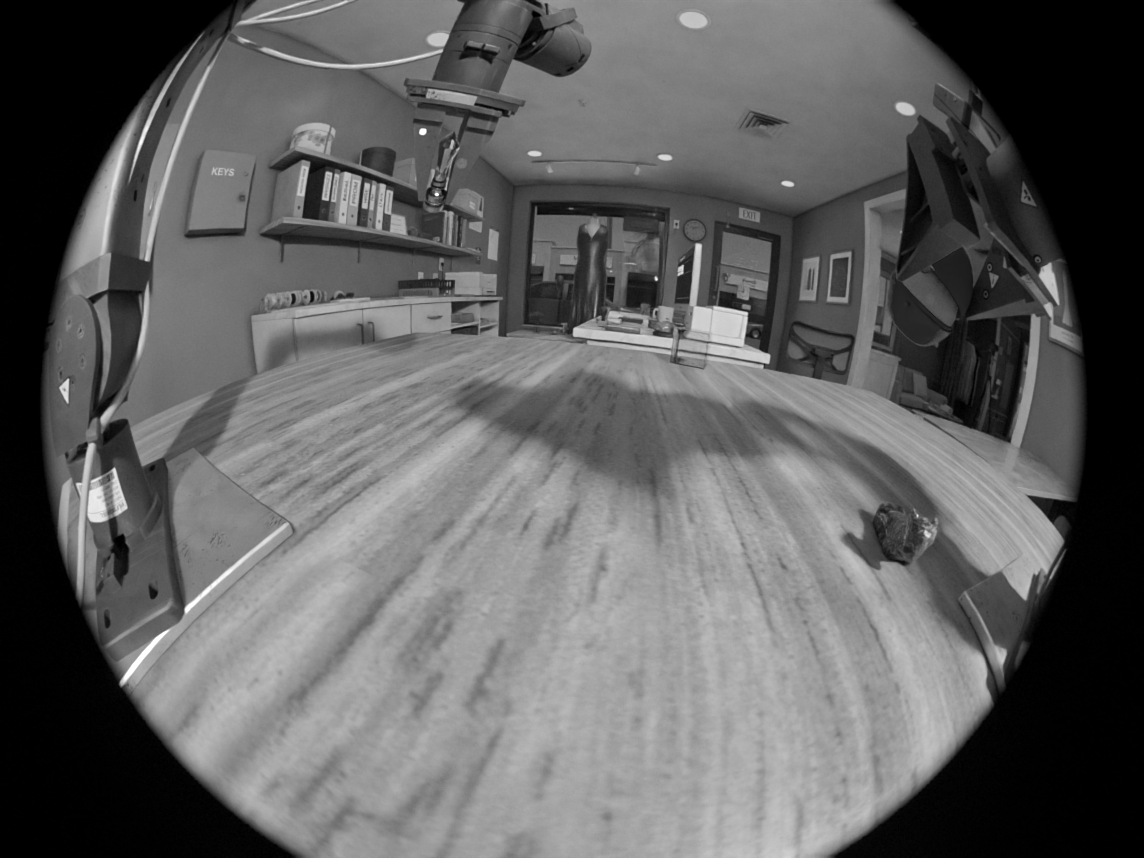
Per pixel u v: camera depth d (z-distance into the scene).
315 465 0.190
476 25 0.116
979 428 1.925
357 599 0.102
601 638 0.102
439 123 0.180
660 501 0.193
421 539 0.145
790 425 0.342
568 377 0.474
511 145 2.458
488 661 0.089
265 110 0.559
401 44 0.807
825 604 0.102
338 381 0.387
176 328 0.589
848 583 0.110
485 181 2.947
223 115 0.353
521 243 3.956
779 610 0.106
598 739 0.063
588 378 0.476
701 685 0.079
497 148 2.516
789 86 0.886
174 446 0.155
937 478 0.197
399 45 0.810
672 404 0.385
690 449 0.267
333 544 0.127
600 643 0.100
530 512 0.176
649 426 0.312
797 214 2.935
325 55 0.630
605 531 0.164
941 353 2.866
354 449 0.220
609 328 0.977
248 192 0.696
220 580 0.072
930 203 0.059
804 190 2.223
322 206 1.039
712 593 0.122
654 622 0.109
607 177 3.230
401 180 1.591
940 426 0.432
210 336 0.780
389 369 0.461
